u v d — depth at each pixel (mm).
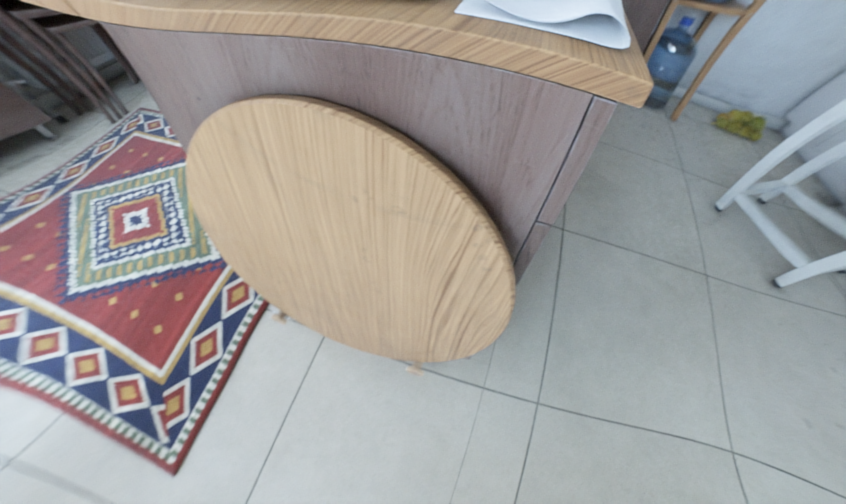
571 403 795
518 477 693
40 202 1101
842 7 1281
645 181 1290
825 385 815
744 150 1512
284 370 820
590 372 843
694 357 860
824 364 850
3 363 760
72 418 696
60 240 1000
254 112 301
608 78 195
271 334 873
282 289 569
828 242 1149
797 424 752
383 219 353
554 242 1087
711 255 1083
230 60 280
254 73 286
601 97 210
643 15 1238
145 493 620
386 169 304
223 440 703
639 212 1186
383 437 742
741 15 1136
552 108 228
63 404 707
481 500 663
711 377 823
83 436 676
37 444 666
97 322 837
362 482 679
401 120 284
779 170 1430
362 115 283
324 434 737
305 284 523
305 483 667
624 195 1233
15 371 749
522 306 953
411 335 530
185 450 673
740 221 1195
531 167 279
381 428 754
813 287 1014
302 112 285
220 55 277
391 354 616
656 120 1584
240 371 808
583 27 226
